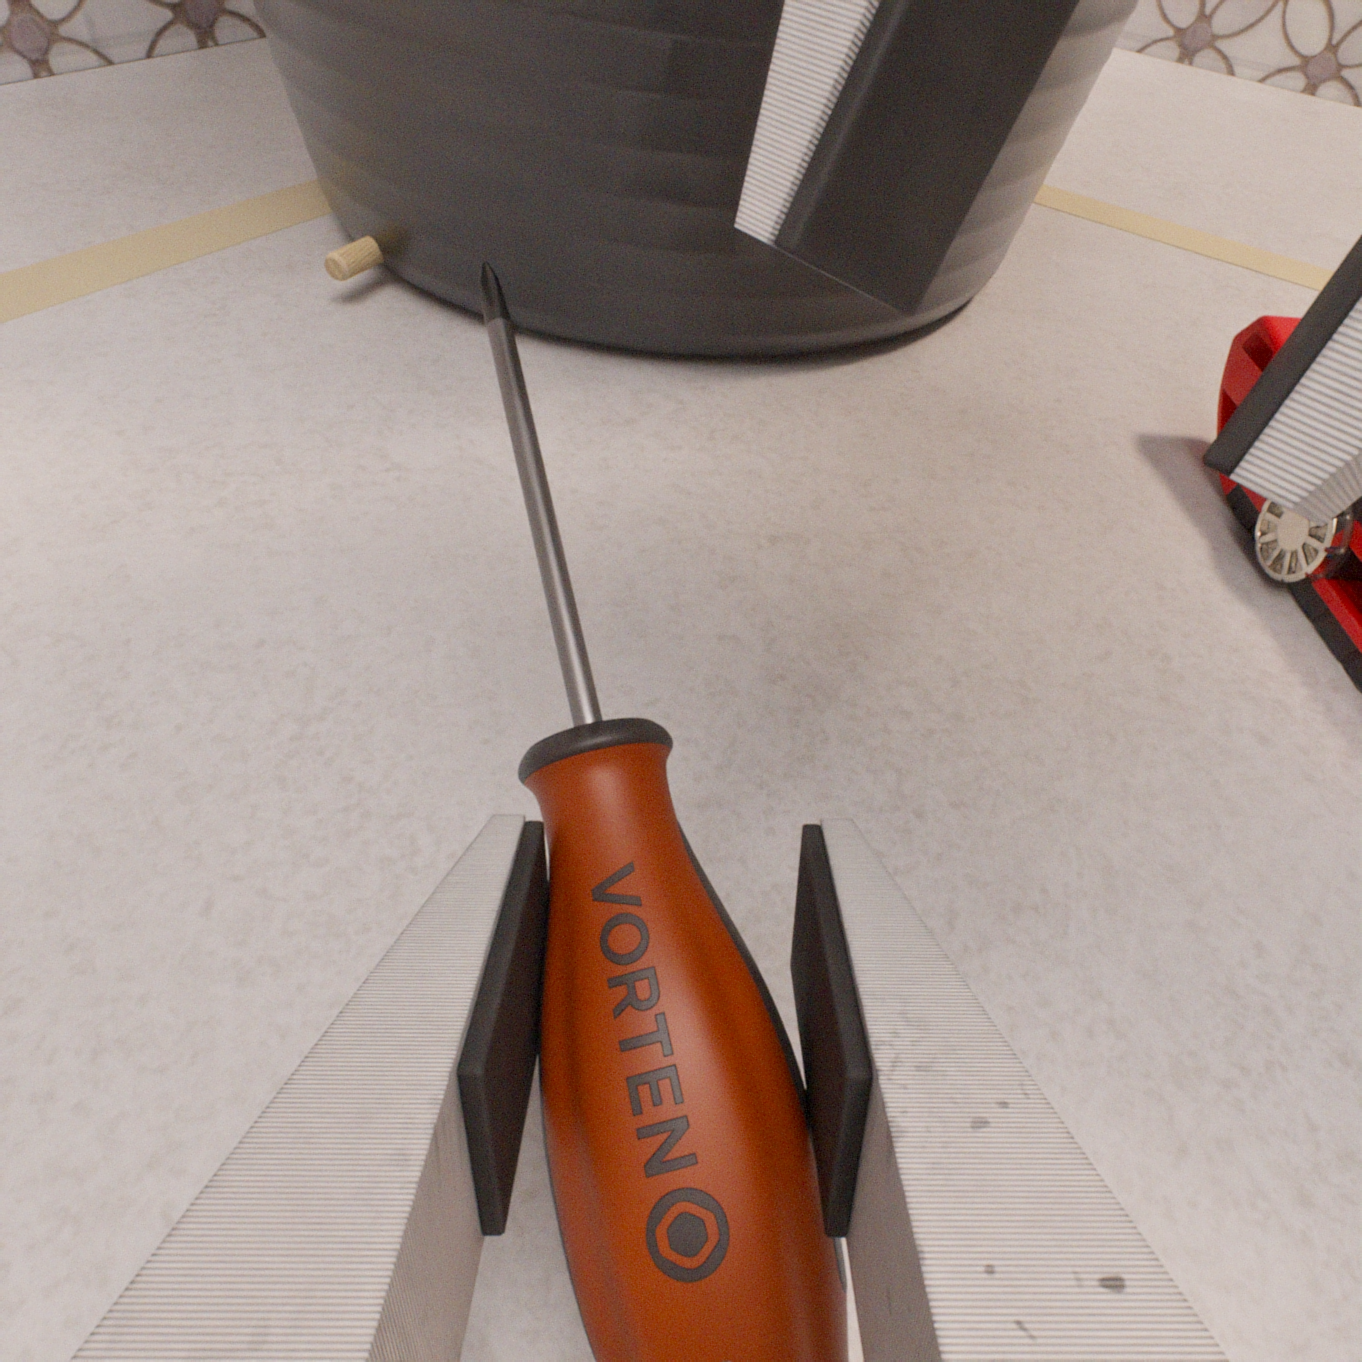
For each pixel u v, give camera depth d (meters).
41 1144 0.116
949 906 0.152
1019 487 0.241
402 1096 0.064
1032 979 0.145
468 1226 0.072
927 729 0.179
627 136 0.207
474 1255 0.074
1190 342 0.312
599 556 0.205
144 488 0.205
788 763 0.170
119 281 0.268
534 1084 0.127
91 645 0.173
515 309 0.255
